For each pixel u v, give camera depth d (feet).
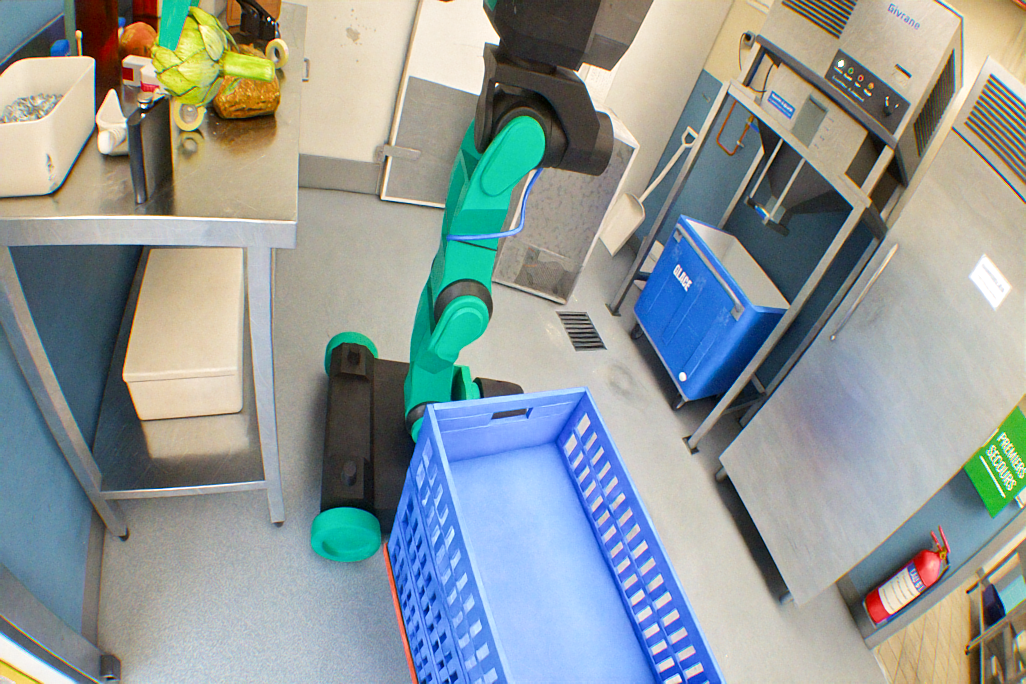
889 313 3.897
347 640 3.113
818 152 4.936
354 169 6.931
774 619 5.065
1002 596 8.653
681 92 8.917
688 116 9.170
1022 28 2.898
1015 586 8.226
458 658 2.051
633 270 7.870
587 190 6.392
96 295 2.631
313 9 5.091
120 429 2.495
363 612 3.322
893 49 3.643
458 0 5.707
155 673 2.185
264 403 2.448
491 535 2.586
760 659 4.540
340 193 7.016
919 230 3.515
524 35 1.914
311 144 6.334
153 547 2.711
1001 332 2.677
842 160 4.627
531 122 2.261
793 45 4.912
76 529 2.035
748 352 6.583
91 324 2.538
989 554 3.671
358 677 2.965
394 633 3.325
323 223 6.324
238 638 2.693
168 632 2.415
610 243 10.222
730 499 6.351
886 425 3.911
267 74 1.321
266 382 2.355
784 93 5.313
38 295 1.710
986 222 2.782
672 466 6.264
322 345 4.912
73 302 2.211
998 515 3.638
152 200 1.429
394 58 6.104
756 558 5.722
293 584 3.184
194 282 3.116
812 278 4.869
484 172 2.374
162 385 2.573
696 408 7.581
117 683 1.960
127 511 2.735
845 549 4.269
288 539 3.398
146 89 1.779
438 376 3.483
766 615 5.062
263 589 3.030
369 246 6.457
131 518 2.725
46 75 1.222
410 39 6.000
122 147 1.429
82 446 1.952
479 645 1.826
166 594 2.569
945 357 3.275
